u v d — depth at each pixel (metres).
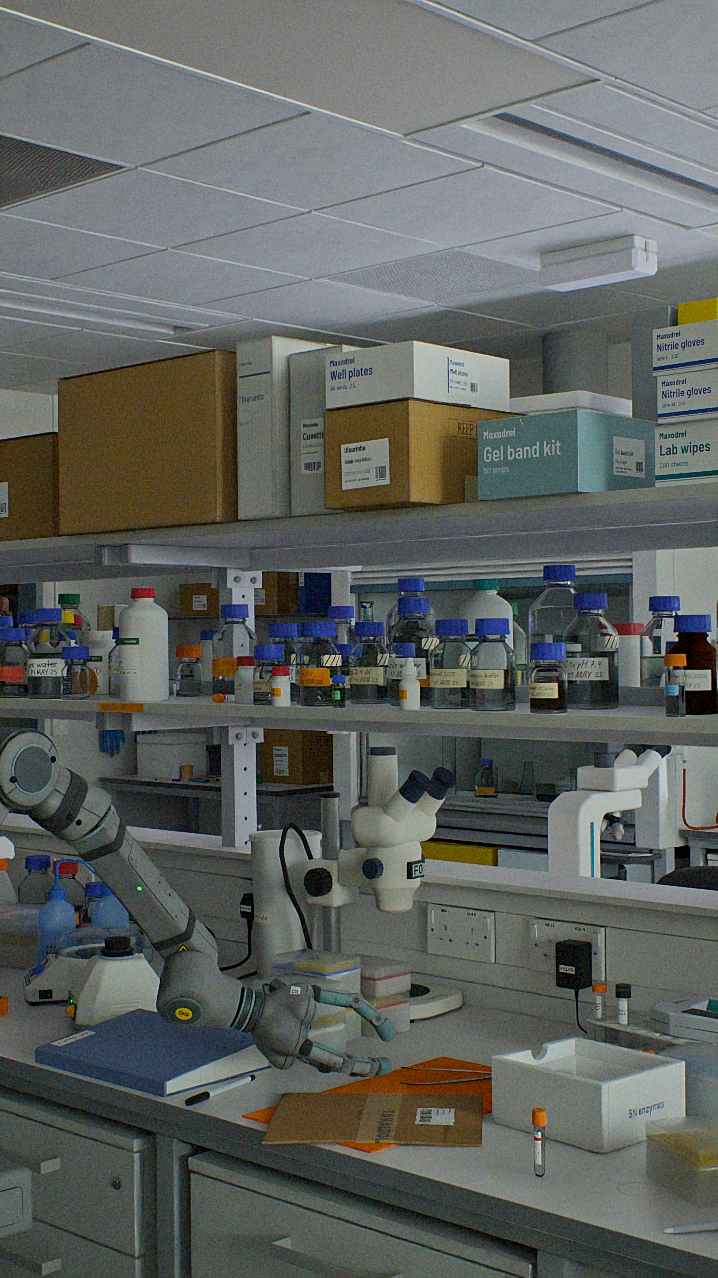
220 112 3.647
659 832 5.460
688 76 3.442
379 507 2.578
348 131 3.789
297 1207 2.179
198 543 3.144
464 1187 1.942
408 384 2.488
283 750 7.429
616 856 3.422
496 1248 1.965
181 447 2.902
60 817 2.161
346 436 2.559
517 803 5.913
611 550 2.741
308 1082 2.409
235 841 3.351
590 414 2.344
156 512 2.950
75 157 3.979
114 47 3.231
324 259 5.066
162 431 2.936
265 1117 2.223
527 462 2.382
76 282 5.350
